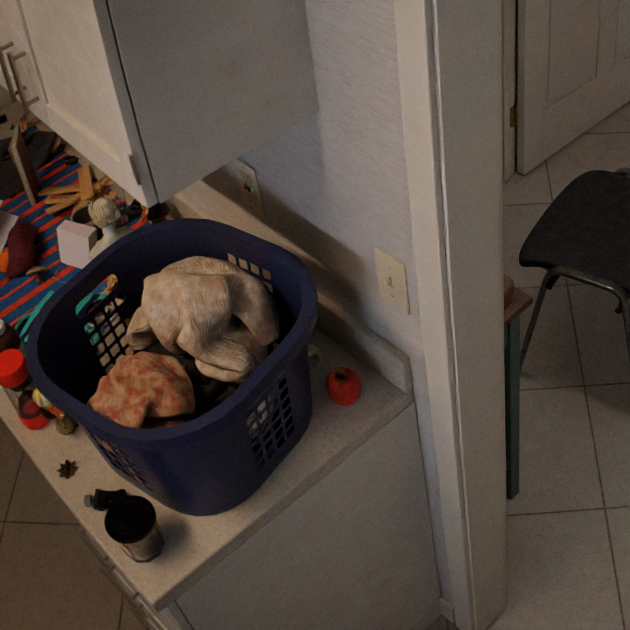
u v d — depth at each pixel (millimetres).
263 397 1415
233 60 1228
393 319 1609
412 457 1815
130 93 1114
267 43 1263
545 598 2351
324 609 1811
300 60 1329
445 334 1487
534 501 2578
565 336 3046
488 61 1238
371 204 1452
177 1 1106
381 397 1685
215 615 1508
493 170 1370
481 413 1700
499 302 1564
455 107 1229
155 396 1382
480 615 2203
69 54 1168
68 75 1213
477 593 2115
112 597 2286
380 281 1555
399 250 1469
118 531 1356
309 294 1480
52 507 2486
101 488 1509
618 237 2690
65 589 2288
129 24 1063
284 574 1631
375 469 1723
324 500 1629
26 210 2081
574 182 2906
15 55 1279
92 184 2116
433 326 1497
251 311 1512
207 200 1904
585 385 2894
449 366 1542
